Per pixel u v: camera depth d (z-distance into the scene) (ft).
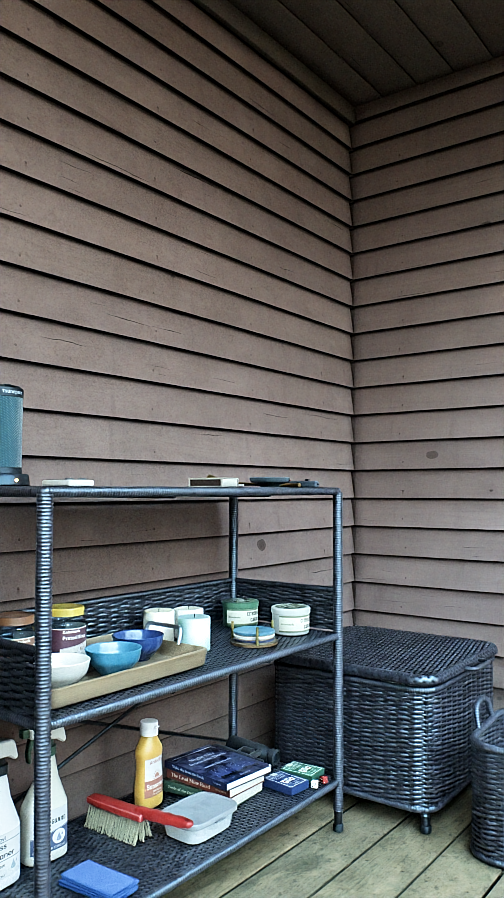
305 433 7.929
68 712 3.761
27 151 5.162
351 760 6.102
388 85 8.437
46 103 5.323
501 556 7.637
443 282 8.163
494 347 7.808
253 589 6.430
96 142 5.679
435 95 8.313
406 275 8.473
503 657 7.616
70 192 5.431
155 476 6.110
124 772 5.725
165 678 4.458
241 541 7.028
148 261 6.075
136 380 5.991
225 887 4.953
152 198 6.182
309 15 7.168
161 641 4.809
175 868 4.414
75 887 4.119
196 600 6.155
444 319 8.124
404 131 8.514
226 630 6.011
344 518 8.561
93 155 5.628
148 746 5.251
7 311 5.025
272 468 7.486
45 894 3.515
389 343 8.555
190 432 6.490
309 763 6.356
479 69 7.994
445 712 5.928
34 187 5.221
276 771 5.987
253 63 7.384
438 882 5.007
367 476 8.679
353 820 5.981
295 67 7.870
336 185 8.639
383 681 5.968
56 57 5.360
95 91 5.699
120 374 5.791
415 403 8.312
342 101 8.682
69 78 5.491
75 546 5.381
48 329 5.287
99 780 5.523
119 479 5.782
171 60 6.421
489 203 7.889
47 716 3.563
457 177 8.135
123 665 4.303
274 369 7.487
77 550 5.449
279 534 7.547
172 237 6.383
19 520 5.036
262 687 7.197
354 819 5.999
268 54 7.466
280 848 5.507
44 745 3.548
